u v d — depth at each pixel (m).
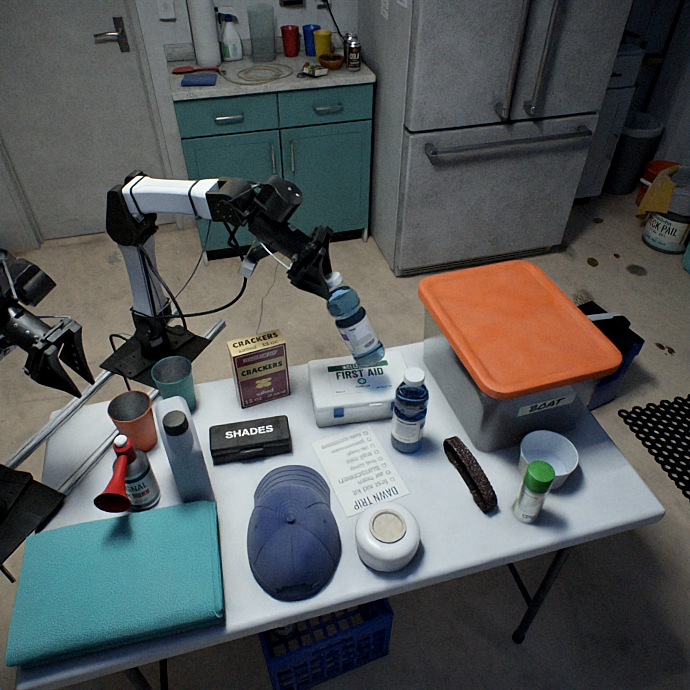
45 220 3.149
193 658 1.634
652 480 2.074
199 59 2.632
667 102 3.568
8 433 2.225
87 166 3.019
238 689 1.576
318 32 2.679
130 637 0.924
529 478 1.049
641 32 3.267
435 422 1.313
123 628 0.918
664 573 1.820
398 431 1.203
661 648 1.656
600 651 1.650
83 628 0.915
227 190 1.039
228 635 0.984
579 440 1.276
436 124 2.396
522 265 1.378
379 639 1.655
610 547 1.884
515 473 1.211
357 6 2.786
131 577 0.972
